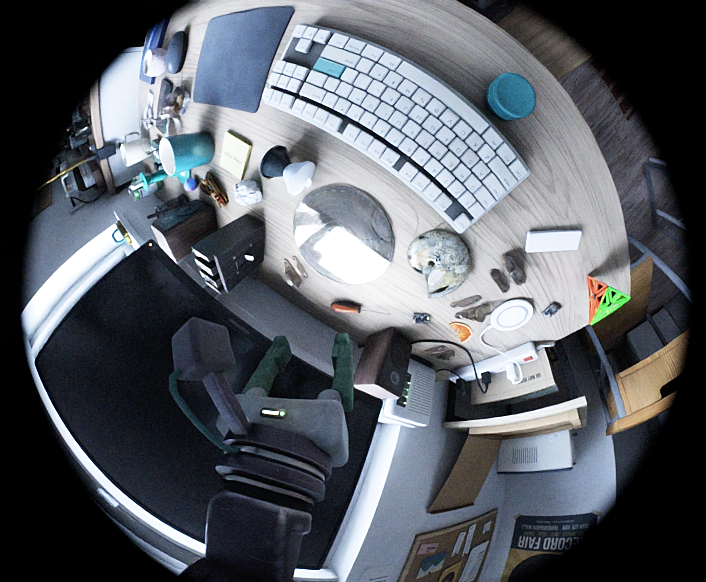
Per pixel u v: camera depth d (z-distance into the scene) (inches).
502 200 6.72
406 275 12.32
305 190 10.16
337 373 5.69
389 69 3.82
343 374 5.63
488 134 4.42
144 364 4.65
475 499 14.29
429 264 10.65
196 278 15.14
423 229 9.64
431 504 12.54
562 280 7.45
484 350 14.92
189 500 2.42
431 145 5.92
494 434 18.23
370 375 13.72
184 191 12.99
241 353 8.07
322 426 3.16
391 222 10.03
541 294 8.86
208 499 2.98
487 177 5.66
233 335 8.31
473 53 2.37
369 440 8.59
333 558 6.38
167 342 5.95
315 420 3.31
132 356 4.35
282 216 12.11
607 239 4.13
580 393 16.75
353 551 6.68
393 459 15.37
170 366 5.53
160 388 4.70
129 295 5.32
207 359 2.14
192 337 2.11
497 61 2.18
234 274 12.03
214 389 2.37
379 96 4.77
